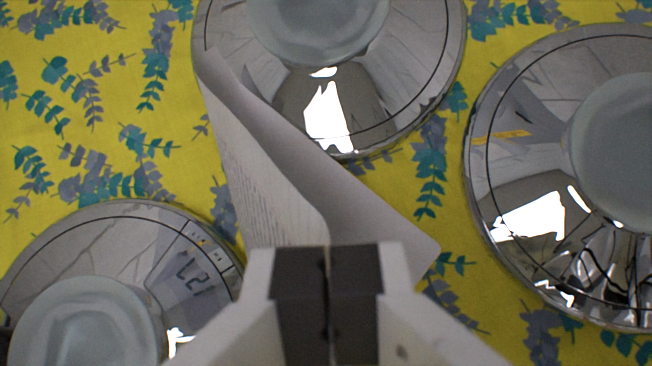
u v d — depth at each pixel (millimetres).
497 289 310
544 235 291
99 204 342
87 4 406
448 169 333
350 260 88
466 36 340
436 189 331
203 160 358
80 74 390
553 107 305
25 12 412
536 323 303
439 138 339
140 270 313
